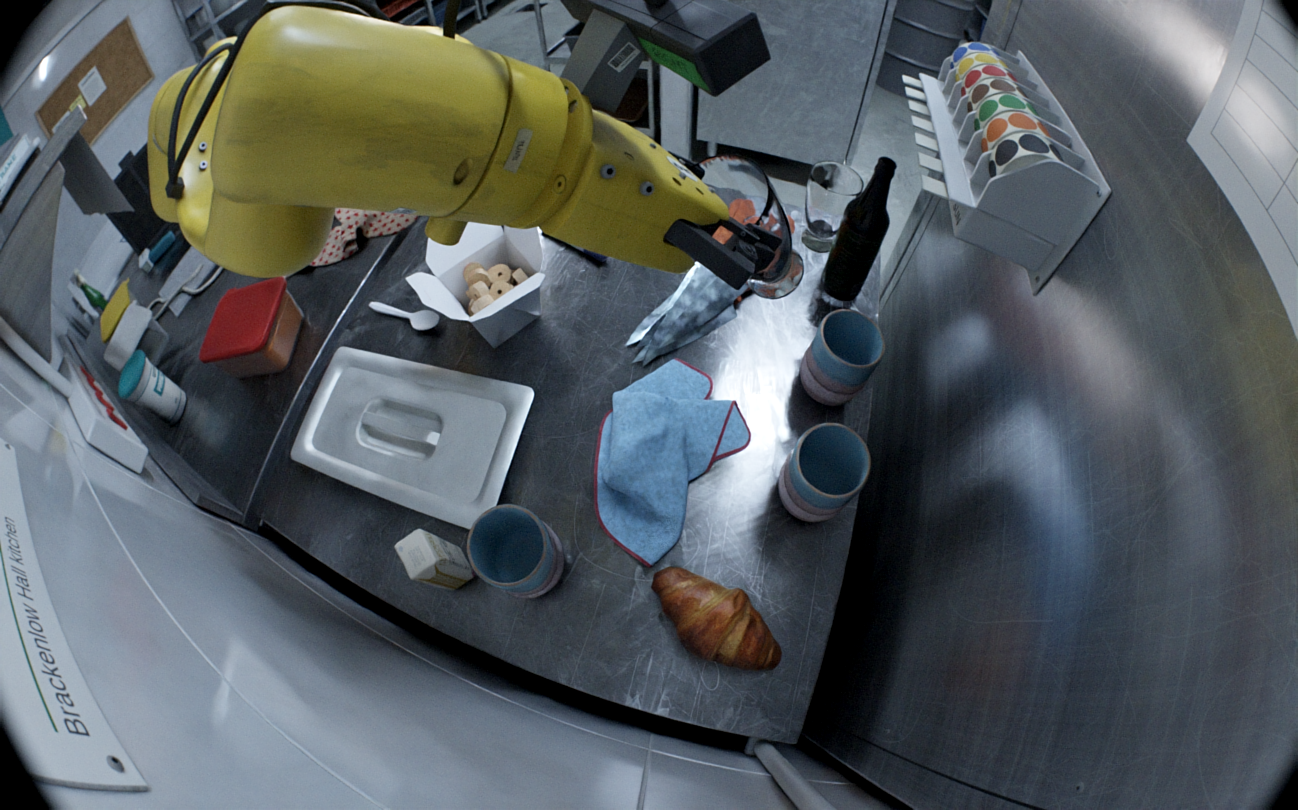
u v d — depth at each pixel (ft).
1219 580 0.253
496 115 0.482
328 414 1.821
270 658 0.656
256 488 1.727
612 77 0.583
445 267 1.850
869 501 1.984
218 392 1.949
